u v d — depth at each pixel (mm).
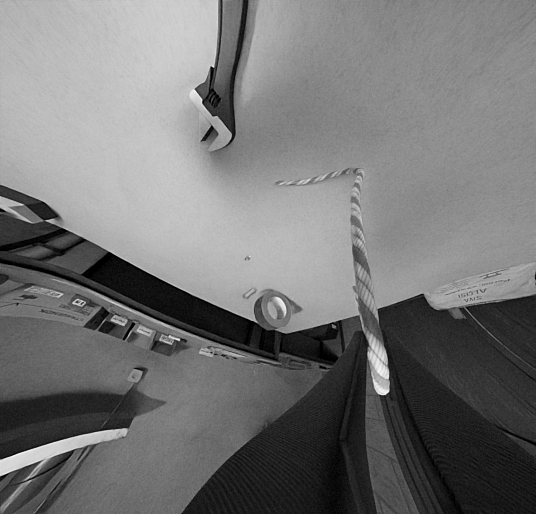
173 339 914
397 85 143
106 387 734
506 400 808
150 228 386
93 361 752
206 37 139
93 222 407
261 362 954
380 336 56
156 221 363
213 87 159
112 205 343
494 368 862
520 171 181
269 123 193
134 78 169
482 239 257
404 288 410
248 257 397
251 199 285
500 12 120
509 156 171
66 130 227
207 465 809
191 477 757
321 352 1972
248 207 298
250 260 419
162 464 722
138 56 156
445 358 1022
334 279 425
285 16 125
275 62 146
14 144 265
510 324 894
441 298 735
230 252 407
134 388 799
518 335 863
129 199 322
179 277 564
